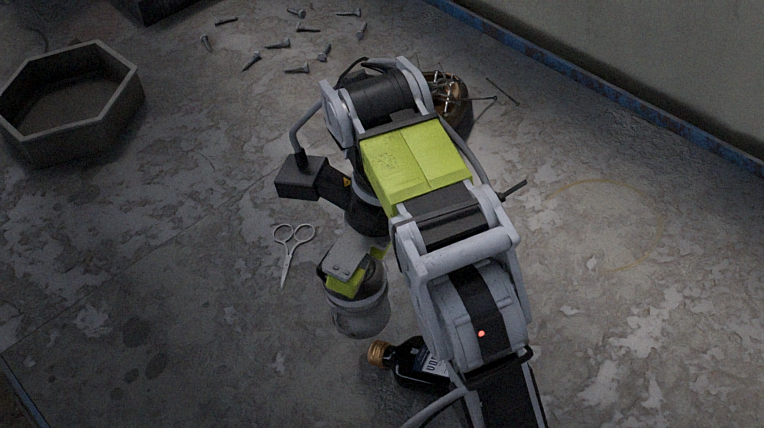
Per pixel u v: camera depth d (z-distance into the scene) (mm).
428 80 1382
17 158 1235
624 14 1353
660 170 1258
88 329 1003
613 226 1173
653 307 1068
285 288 1075
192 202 1184
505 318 641
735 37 1230
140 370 963
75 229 1131
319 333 1023
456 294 639
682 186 1233
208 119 1323
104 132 1238
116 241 1120
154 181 1213
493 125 1328
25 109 1316
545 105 1366
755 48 1216
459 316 630
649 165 1265
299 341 1012
